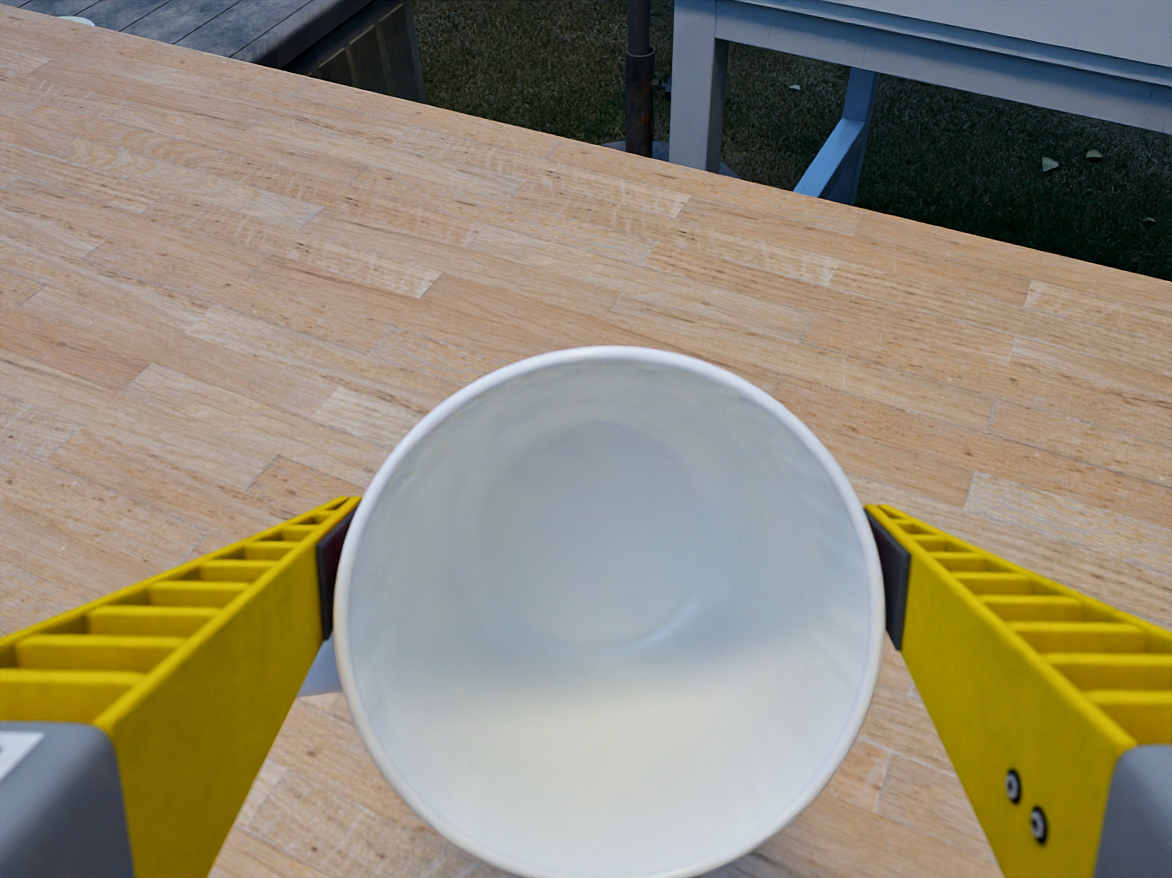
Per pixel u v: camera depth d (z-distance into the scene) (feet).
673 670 0.756
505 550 0.777
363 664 0.514
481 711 0.669
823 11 2.995
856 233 1.741
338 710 1.164
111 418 1.490
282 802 1.092
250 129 2.024
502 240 1.755
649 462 0.774
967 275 1.658
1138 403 1.454
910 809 1.069
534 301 1.643
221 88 2.138
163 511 1.369
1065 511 1.328
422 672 0.628
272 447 1.442
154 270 1.725
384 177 1.896
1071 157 7.012
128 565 1.310
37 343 1.607
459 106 7.647
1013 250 1.698
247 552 0.476
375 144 1.974
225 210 1.838
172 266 1.731
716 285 1.658
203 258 1.744
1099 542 1.293
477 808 0.536
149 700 0.312
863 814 1.067
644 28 5.657
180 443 1.452
